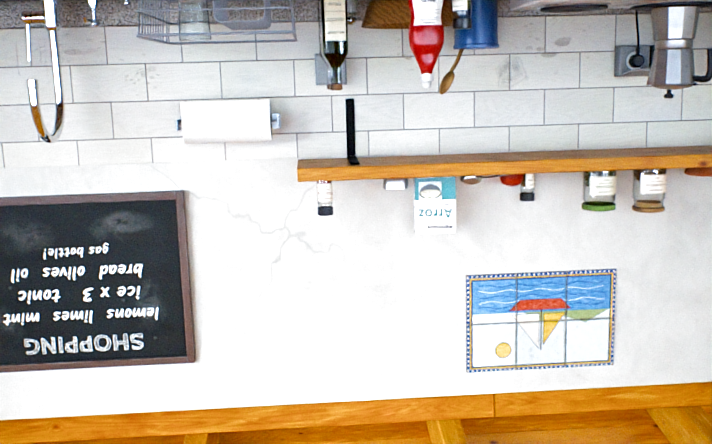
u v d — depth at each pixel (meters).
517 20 2.187
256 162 2.217
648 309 2.377
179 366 2.308
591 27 2.205
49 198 2.170
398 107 2.208
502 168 2.044
